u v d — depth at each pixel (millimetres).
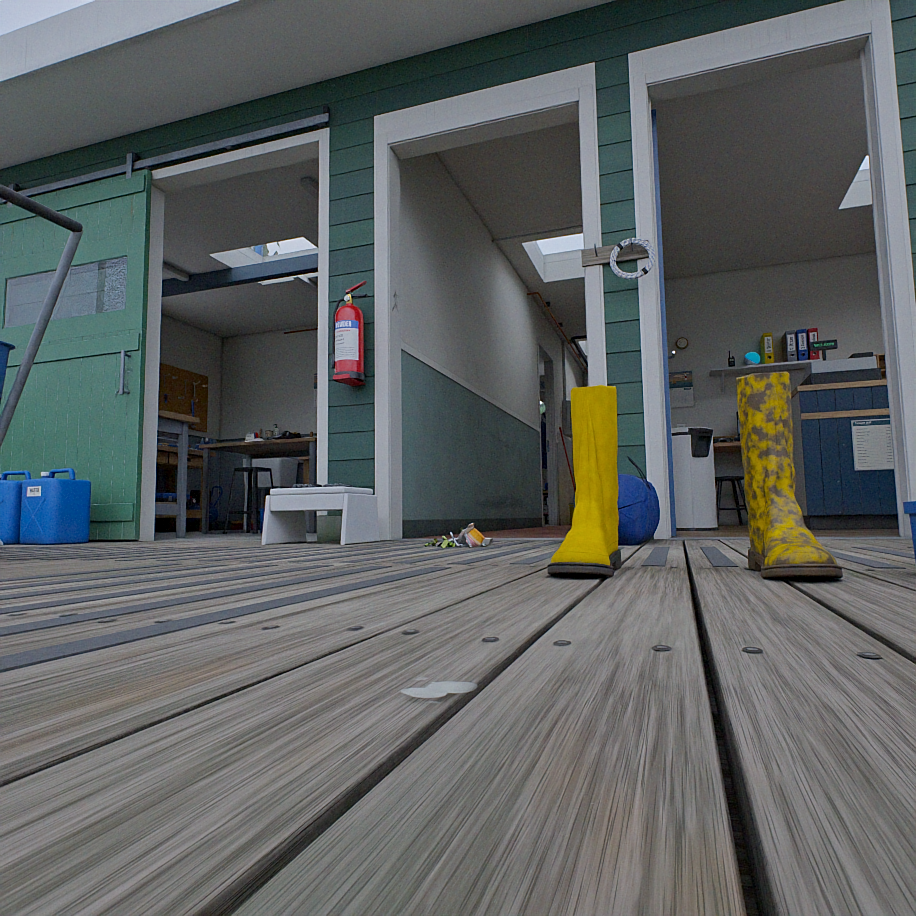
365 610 722
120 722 328
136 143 3944
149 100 3667
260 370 8141
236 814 223
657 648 488
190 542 3330
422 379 3804
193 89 3579
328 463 3297
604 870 185
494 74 3175
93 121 3850
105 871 188
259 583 1060
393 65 3378
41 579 1197
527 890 176
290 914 167
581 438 1220
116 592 931
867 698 353
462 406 4504
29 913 168
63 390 3885
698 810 222
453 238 4490
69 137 4006
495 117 3145
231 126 3702
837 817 216
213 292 6744
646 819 216
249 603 803
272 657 480
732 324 6313
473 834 207
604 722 318
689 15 2880
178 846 202
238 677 420
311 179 4517
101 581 1148
